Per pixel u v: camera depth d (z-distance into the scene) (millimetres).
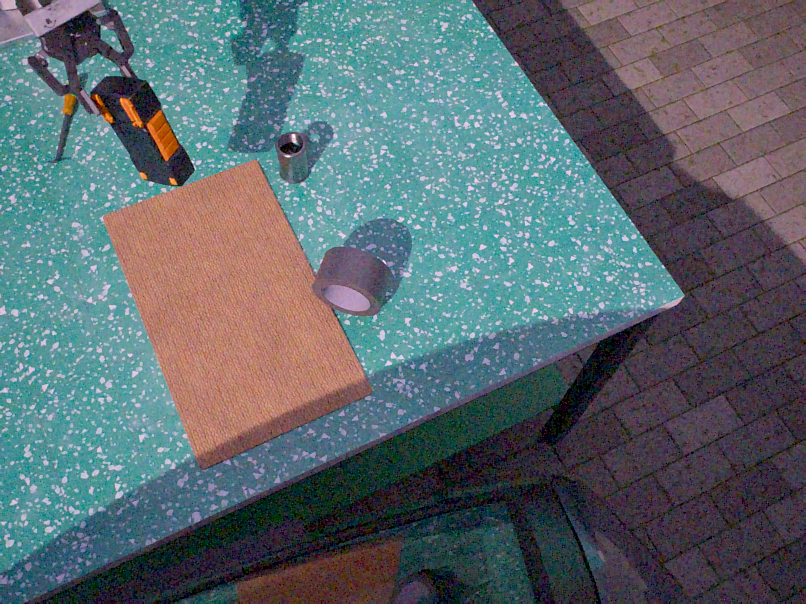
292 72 1493
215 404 1198
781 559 1952
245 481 1151
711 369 2170
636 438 2082
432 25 1553
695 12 2767
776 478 2041
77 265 1302
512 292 1297
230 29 1537
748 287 2286
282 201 1365
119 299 1276
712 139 2519
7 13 1522
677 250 2336
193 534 1721
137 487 1144
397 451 1811
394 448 1814
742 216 2393
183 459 1164
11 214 1342
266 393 1207
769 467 2053
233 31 1535
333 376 1221
